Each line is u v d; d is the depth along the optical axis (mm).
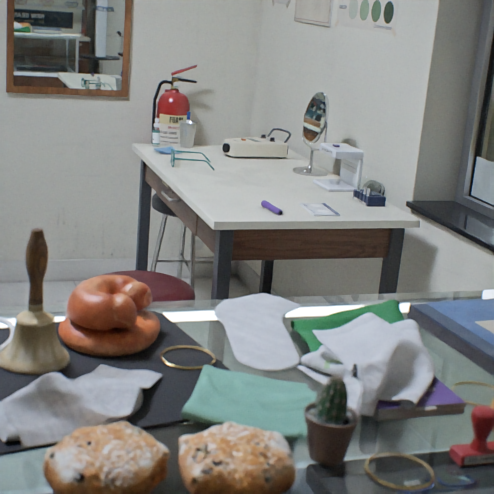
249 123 4154
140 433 827
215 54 4012
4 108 3798
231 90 4082
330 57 3296
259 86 4036
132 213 4104
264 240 2458
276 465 803
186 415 921
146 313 1143
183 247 3963
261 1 3998
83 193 4007
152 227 4153
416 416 980
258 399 976
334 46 3262
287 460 812
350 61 3136
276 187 2808
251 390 996
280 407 969
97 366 1036
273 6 3855
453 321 1224
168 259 4212
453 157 2741
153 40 3910
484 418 874
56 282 4058
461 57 2652
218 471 784
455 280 2508
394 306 1230
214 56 4013
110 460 776
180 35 3940
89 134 3941
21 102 3813
